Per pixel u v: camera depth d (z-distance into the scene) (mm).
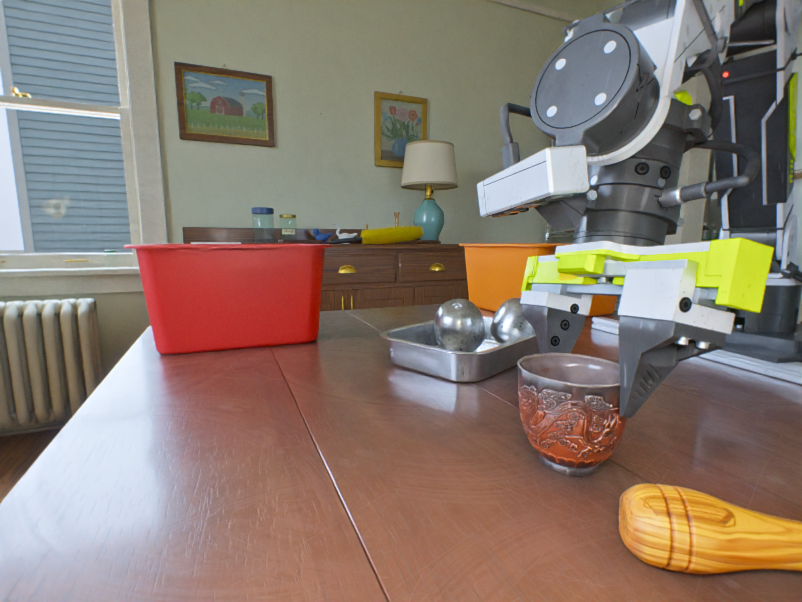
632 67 212
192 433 341
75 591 187
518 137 2885
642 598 184
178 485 269
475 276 974
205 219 2208
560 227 283
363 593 187
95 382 1911
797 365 462
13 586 190
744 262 200
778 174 468
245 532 225
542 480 275
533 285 362
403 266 2146
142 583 192
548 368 322
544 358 321
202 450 314
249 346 610
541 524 232
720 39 233
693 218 2518
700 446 321
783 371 477
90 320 1920
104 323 2097
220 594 186
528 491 263
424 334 602
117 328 2122
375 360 551
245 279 587
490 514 241
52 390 1842
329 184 2432
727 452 312
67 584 191
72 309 1866
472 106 2717
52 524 232
